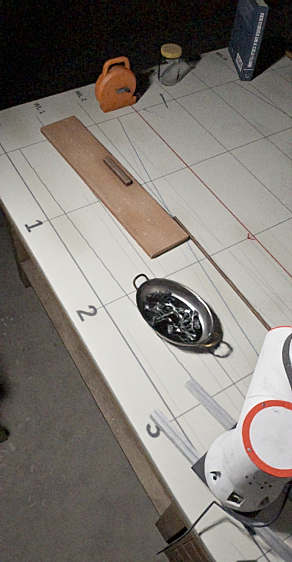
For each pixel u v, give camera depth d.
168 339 0.992
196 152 1.407
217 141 1.442
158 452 0.887
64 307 1.068
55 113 1.487
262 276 1.144
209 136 1.455
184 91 1.592
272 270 1.157
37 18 2.925
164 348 1.017
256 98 1.590
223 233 1.221
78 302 1.075
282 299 1.107
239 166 1.379
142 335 1.033
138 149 1.403
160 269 1.142
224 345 1.028
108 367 0.984
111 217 1.236
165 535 1.435
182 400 0.950
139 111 1.514
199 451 0.892
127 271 1.134
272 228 1.239
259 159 1.402
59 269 1.128
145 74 1.643
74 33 3.147
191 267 1.150
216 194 1.305
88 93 1.559
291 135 1.479
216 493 0.806
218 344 1.029
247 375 0.989
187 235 1.188
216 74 1.666
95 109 1.509
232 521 0.818
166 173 1.347
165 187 1.313
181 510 0.840
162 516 1.345
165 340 1.028
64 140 1.384
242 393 0.964
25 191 1.277
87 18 3.109
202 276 1.136
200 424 0.923
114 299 1.085
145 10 3.290
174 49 1.526
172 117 1.503
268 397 0.725
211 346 1.025
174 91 1.589
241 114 1.531
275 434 0.679
